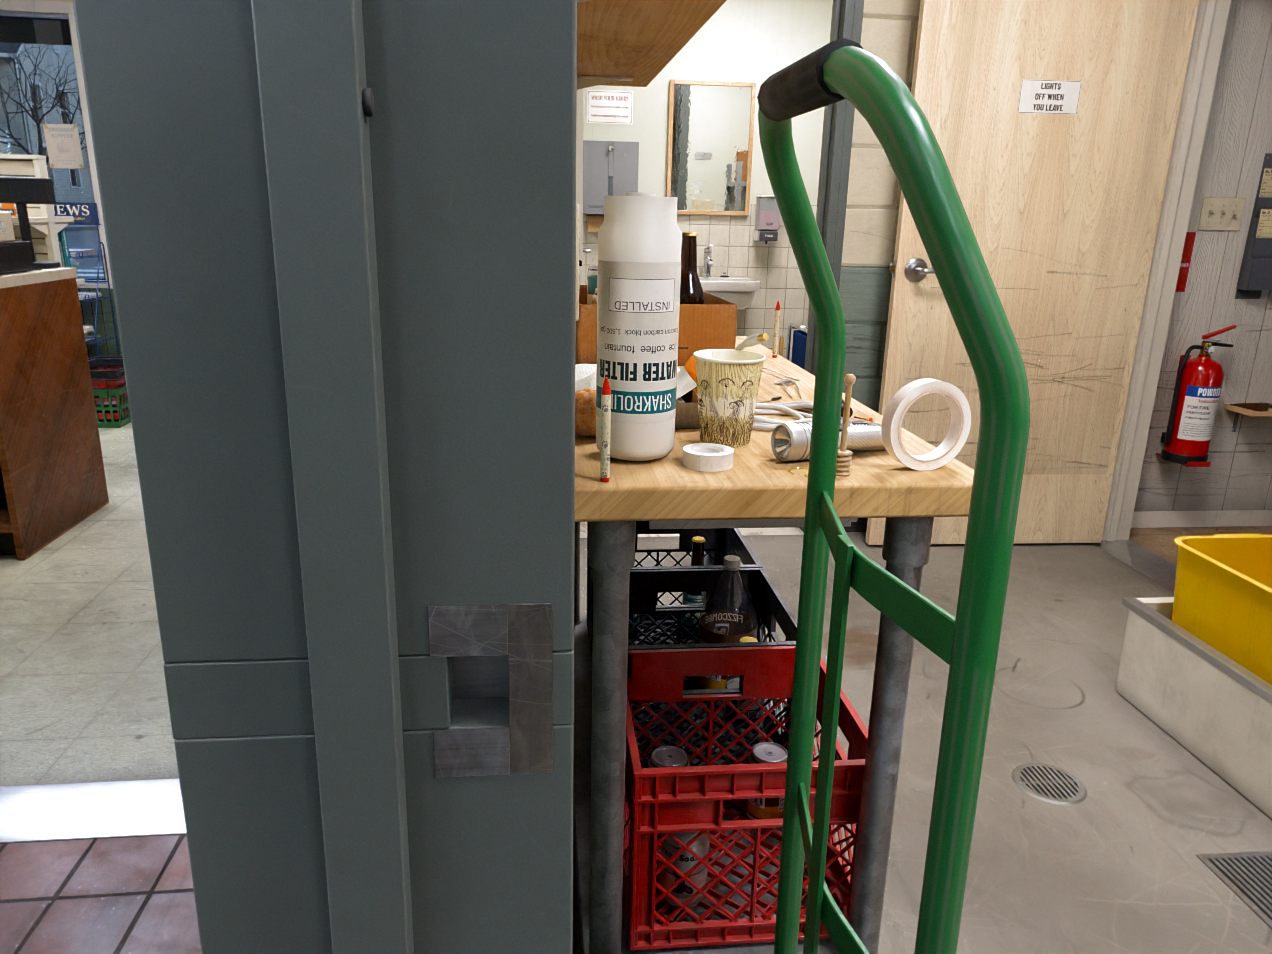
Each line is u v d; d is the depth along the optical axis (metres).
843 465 0.979
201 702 0.324
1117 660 2.527
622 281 0.948
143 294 0.284
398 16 0.269
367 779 0.324
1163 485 3.589
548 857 0.357
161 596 0.312
